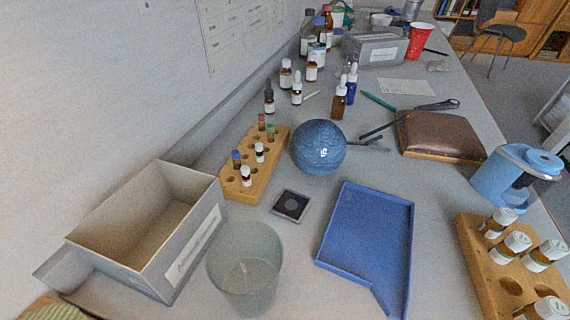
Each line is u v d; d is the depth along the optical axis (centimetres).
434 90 69.5
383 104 61.8
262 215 36.8
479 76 302.8
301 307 27.5
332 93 67.4
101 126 28.9
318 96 65.9
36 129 23.0
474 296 28.6
